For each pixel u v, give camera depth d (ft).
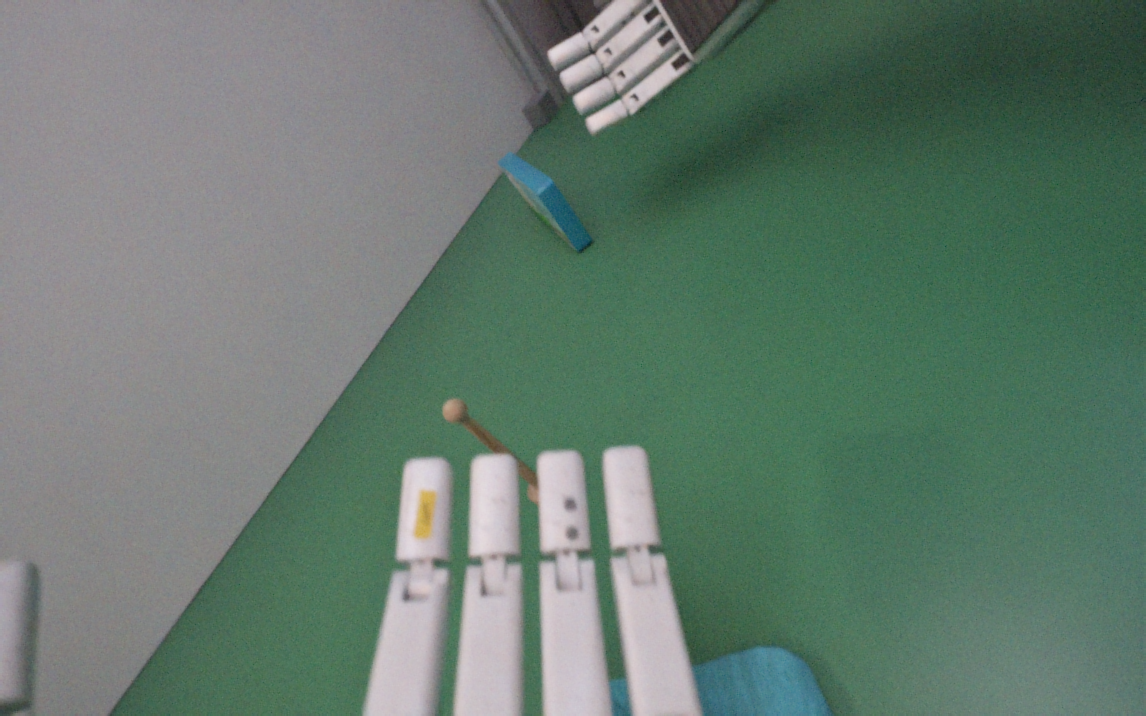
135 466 1.557
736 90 1.869
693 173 1.666
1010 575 0.651
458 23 2.503
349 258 2.065
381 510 1.421
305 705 1.128
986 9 1.396
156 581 1.584
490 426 1.399
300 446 1.904
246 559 1.632
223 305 1.739
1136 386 0.704
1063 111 1.053
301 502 1.672
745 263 1.270
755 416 0.987
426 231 2.331
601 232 1.741
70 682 1.438
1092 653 0.574
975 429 0.775
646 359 1.242
